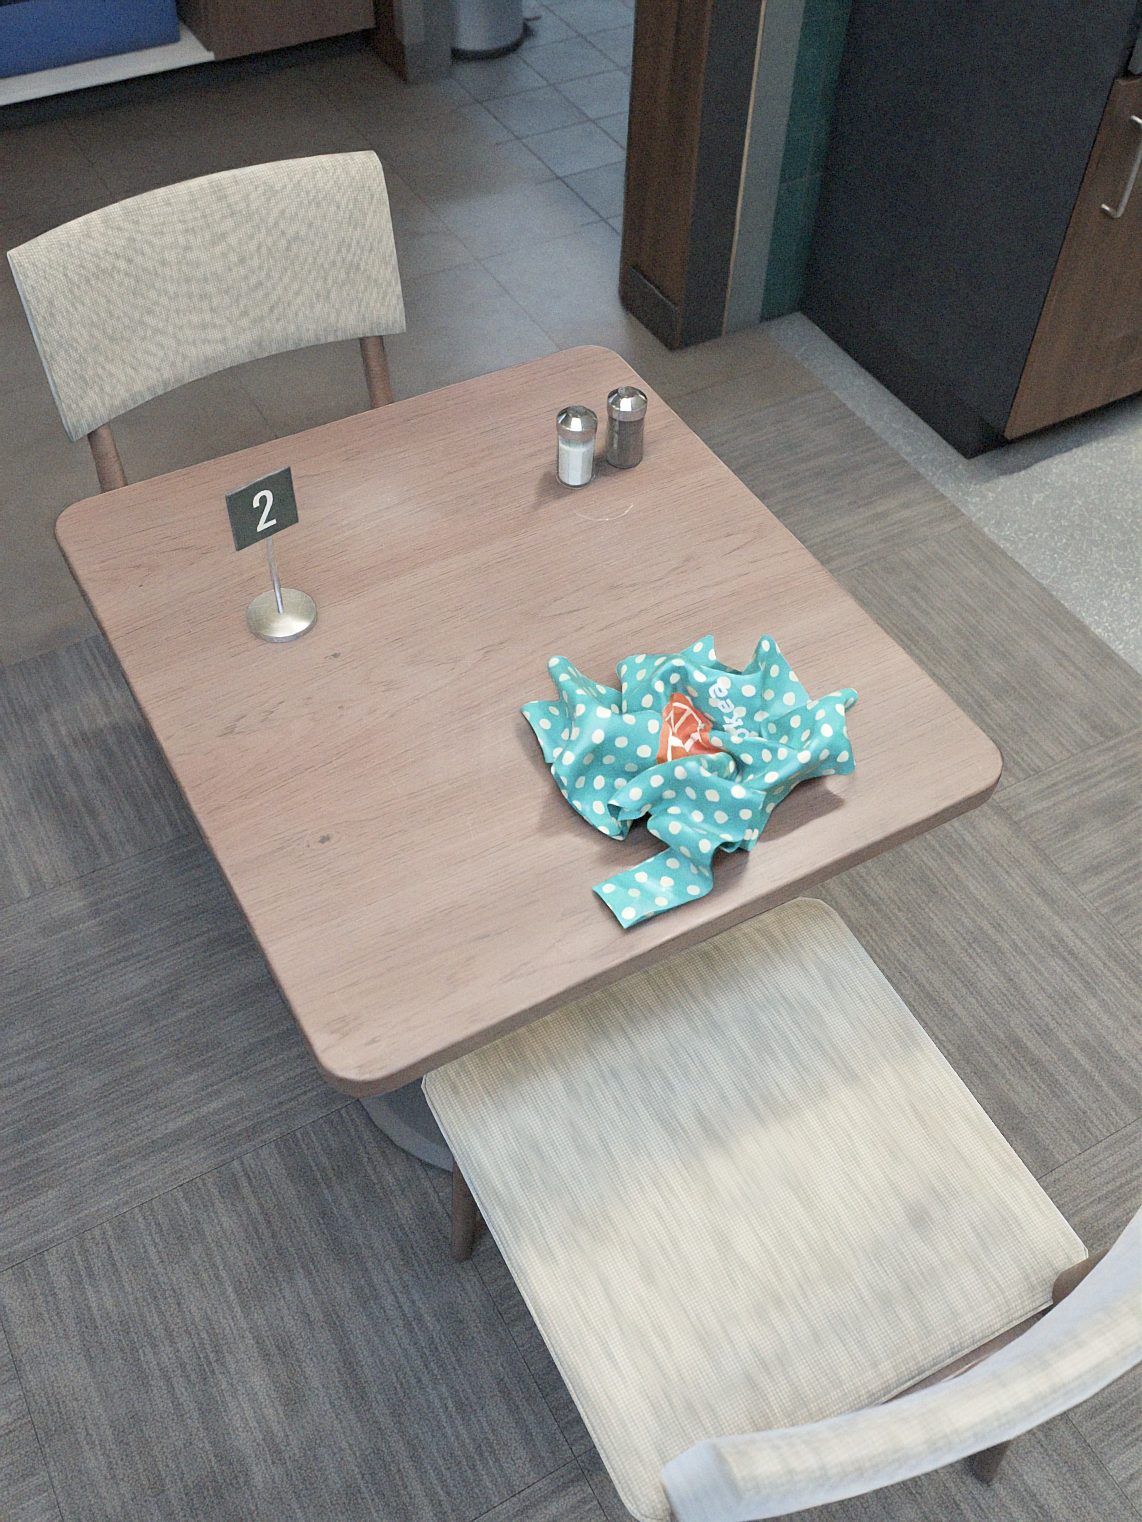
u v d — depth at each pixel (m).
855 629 1.357
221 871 1.178
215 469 1.480
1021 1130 1.836
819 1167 1.296
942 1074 1.369
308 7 3.466
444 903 1.148
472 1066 1.360
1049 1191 1.786
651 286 2.859
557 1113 1.326
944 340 2.628
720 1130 1.316
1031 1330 1.050
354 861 1.172
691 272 2.767
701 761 1.140
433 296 2.991
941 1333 1.216
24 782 2.151
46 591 2.409
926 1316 1.222
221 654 1.315
